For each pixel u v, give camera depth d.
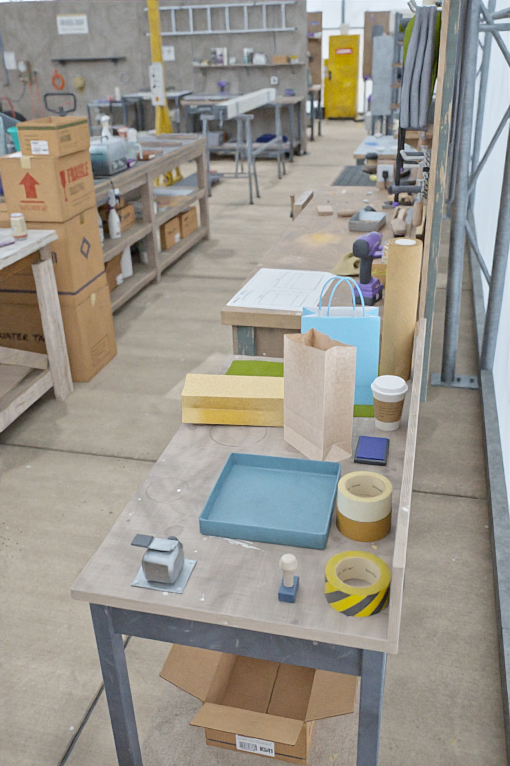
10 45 11.292
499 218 3.317
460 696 1.996
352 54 14.325
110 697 1.445
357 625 1.195
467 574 2.440
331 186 4.082
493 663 2.096
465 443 3.207
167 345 4.343
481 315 4.348
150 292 5.259
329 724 1.685
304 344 1.654
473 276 5.030
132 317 4.800
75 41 11.011
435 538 2.617
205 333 4.498
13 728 1.951
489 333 3.562
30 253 3.376
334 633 1.184
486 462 2.963
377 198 3.750
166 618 1.313
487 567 2.468
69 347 3.831
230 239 6.548
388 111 7.761
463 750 1.847
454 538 2.614
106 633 1.359
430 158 2.081
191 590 1.284
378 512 1.362
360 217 3.309
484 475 2.973
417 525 2.689
